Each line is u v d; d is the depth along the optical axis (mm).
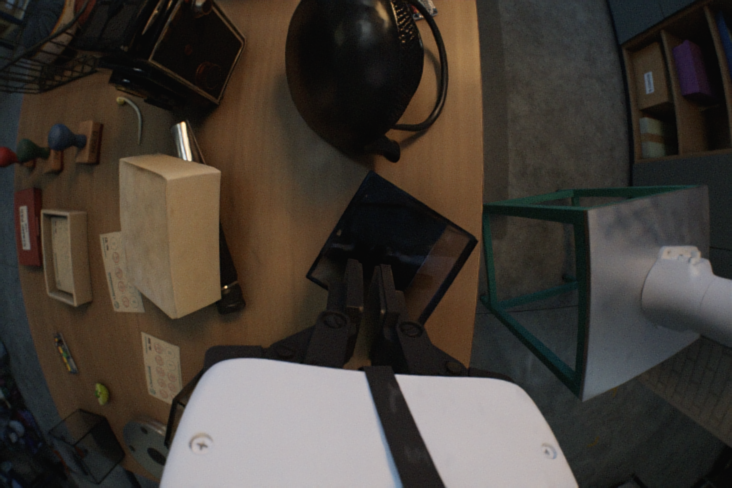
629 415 1313
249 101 246
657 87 924
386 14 136
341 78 153
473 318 269
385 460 51
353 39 140
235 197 252
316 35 153
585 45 1137
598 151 1176
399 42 142
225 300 231
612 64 1149
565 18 1124
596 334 474
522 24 1121
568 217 518
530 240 1191
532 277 1203
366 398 68
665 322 429
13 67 961
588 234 461
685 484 1516
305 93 186
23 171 233
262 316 261
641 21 872
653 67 922
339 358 89
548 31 1127
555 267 1205
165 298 184
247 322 261
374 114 167
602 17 1128
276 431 52
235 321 260
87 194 243
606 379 485
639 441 1348
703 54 700
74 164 239
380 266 146
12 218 1058
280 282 259
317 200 255
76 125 236
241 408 56
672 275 417
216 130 247
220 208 252
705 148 831
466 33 249
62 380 257
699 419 732
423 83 251
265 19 240
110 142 241
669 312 405
